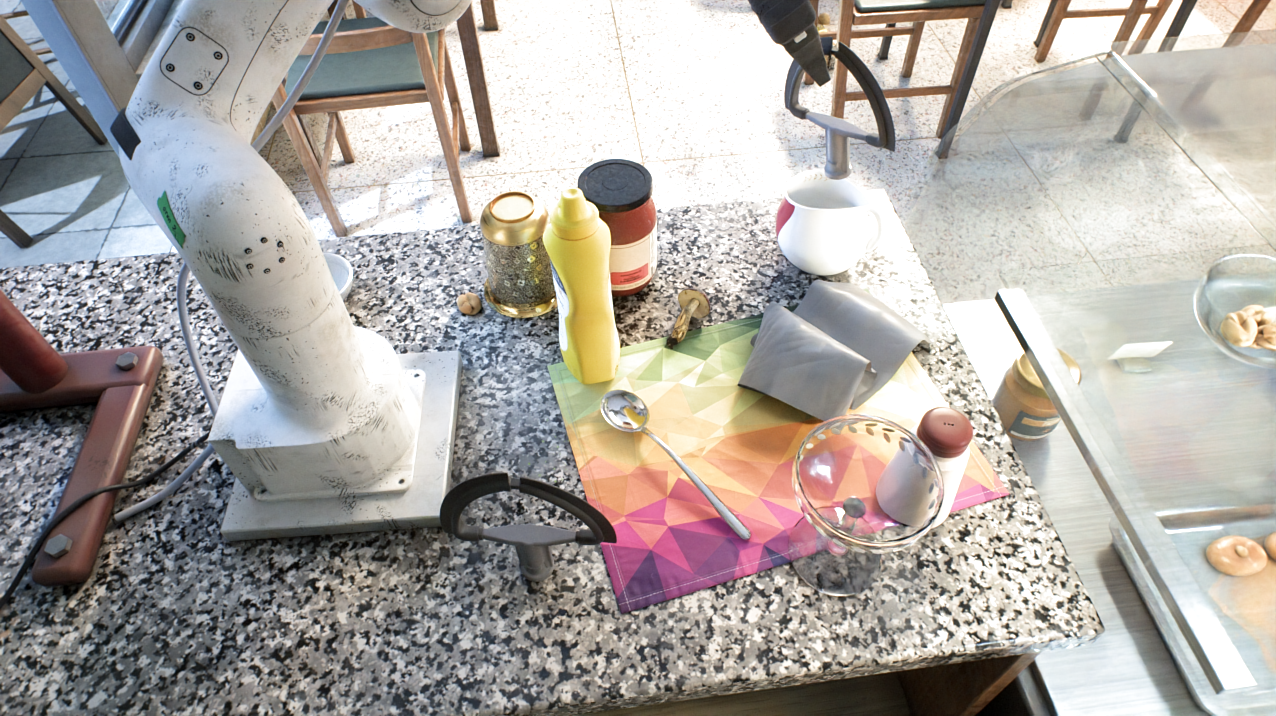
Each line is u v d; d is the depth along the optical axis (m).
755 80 2.832
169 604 0.625
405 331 0.807
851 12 2.229
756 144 2.588
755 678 0.586
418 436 0.703
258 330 0.540
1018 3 3.175
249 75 0.559
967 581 0.631
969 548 0.649
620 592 0.626
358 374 0.625
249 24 0.540
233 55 0.544
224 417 0.626
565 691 0.580
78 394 0.735
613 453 0.709
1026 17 3.102
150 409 0.747
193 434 0.728
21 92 2.346
